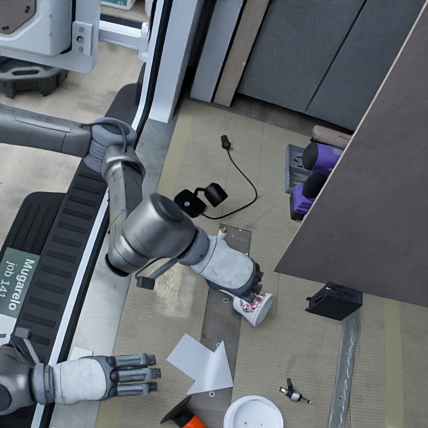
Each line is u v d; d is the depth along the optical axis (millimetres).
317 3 916
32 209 1142
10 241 1068
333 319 920
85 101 1924
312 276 948
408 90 603
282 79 1122
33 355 602
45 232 1112
